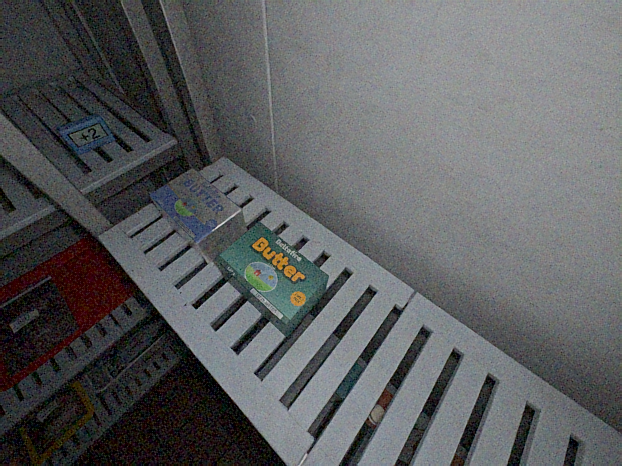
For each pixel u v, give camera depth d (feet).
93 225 1.282
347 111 1.025
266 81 1.221
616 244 0.718
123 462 3.519
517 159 0.743
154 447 3.606
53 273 2.736
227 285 1.183
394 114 0.904
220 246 1.226
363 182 1.205
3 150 0.905
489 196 0.859
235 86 1.400
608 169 0.637
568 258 0.817
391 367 1.007
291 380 0.977
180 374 4.101
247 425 3.759
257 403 0.934
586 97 0.589
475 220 0.944
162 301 1.134
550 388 0.977
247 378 0.977
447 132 0.824
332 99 1.037
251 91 1.337
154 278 1.193
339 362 1.014
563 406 0.947
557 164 0.692
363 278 1.212
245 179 1.548
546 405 0.947
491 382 1.502
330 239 1.325
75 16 2.113
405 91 0.832
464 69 0.698
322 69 0.983
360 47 0.842
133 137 1.753
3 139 0.891
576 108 0.609
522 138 0.707
